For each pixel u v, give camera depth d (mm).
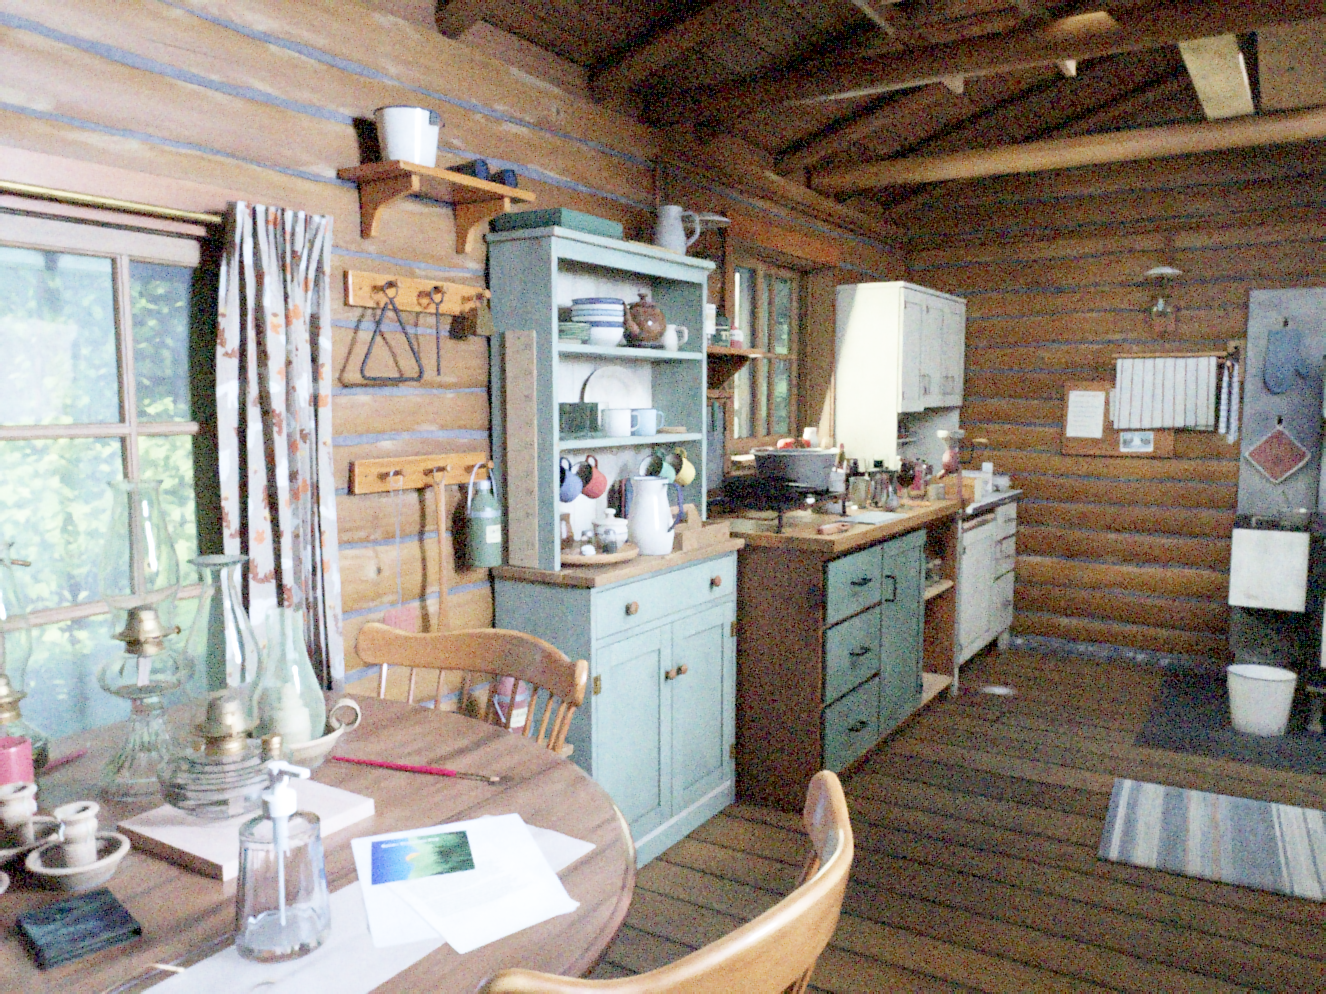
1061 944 2432
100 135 1783
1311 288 4429
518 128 2715
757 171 3894
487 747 1644
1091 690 4533
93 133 1774
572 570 2611
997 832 3057
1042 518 5140
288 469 2042
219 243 1992
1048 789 3392
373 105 2283
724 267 3678
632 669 2731
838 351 4578
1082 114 4752
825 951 2400
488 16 2683
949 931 2490
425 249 2444
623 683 2697
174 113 1887
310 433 2058
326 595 2132
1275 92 3322
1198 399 4675
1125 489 4924
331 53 2193
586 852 1268
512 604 2678
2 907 1129
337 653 2181
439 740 1677
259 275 1950
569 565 2670
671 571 2875
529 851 1264
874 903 2628
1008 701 4365
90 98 1758
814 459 3410
